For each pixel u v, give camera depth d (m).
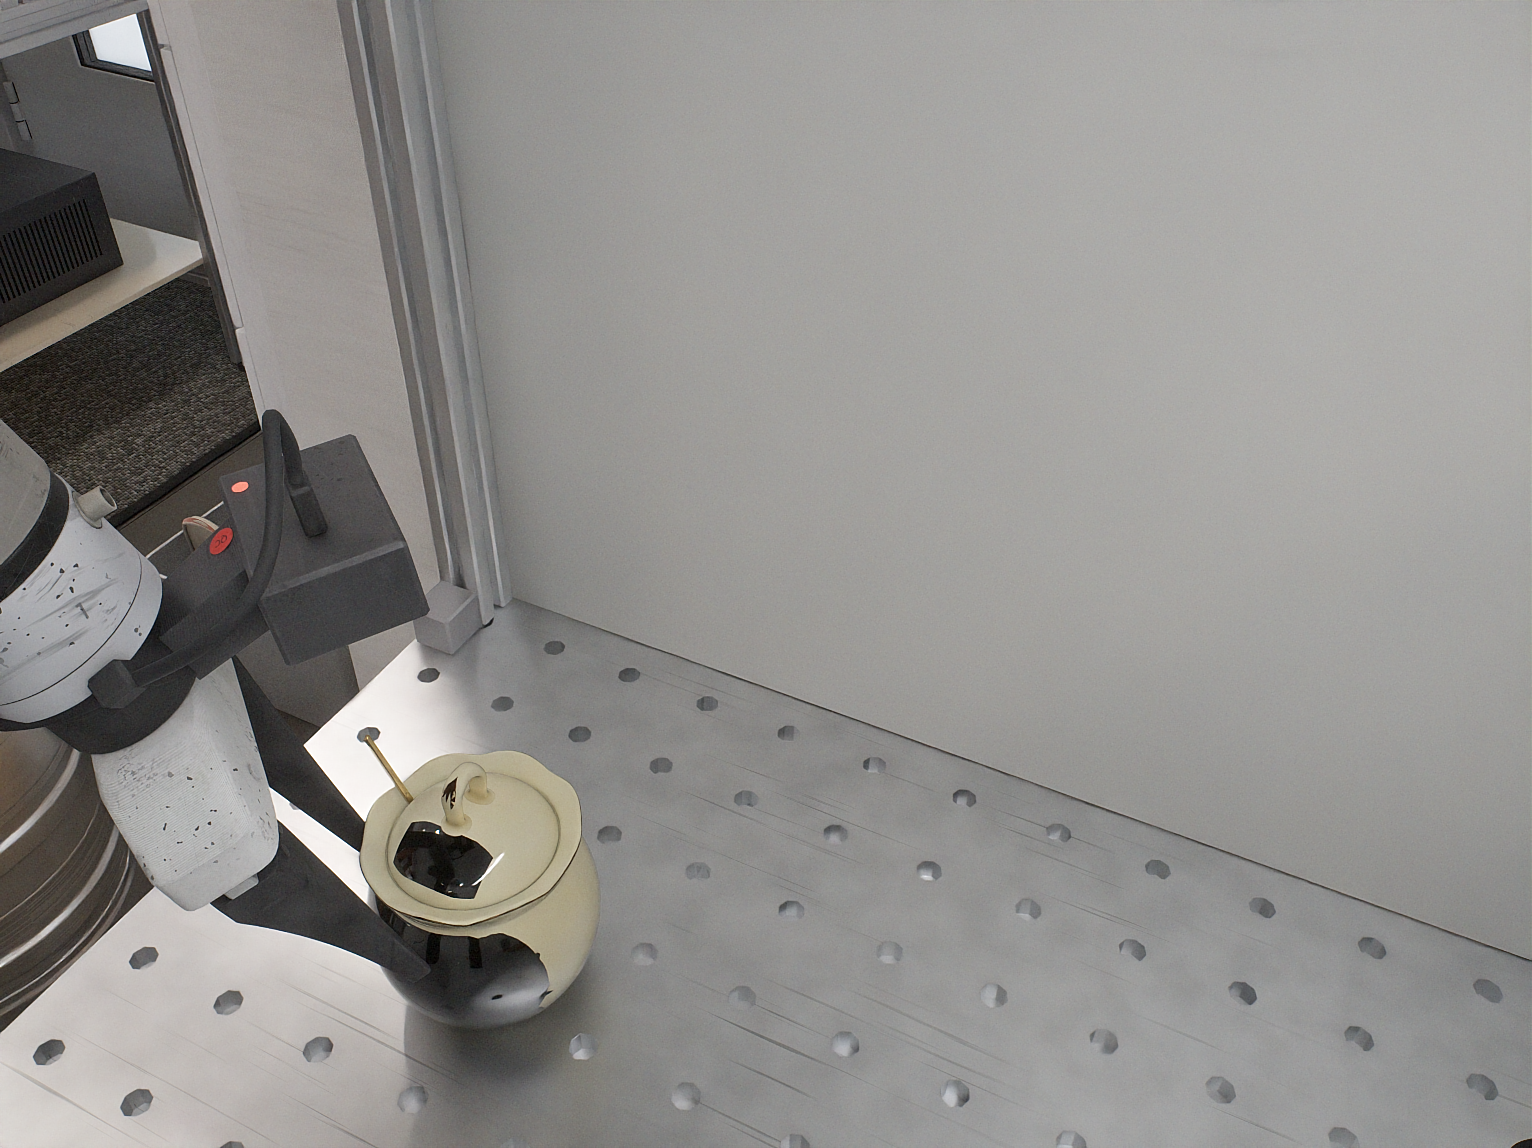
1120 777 0.661
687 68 0.543
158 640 0.398
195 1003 0.580
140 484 2.199
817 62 0.516
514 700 0.731
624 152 0.580
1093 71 0.471
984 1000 0.603
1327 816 0.617
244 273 1.668
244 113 1.141
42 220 2.153
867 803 0.678
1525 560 0.503
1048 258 0.520
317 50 1.065
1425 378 0.481
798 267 0.574
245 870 0.396
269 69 1.099
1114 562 0.588
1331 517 0.529
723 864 0.645
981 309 0.546
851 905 0.628
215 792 0.393
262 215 1.204
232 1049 0.563
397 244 0.634
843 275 0.566
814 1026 0.577
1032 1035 0.576
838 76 0.516
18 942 1.324
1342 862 0.628
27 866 1.301
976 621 0.645
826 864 0.647
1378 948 0.621
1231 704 0.604
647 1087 0.553
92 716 0.388
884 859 0.650
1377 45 0.427
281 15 1.061
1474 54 0.417
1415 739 0.571
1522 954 0.612
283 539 0.398
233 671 0.456
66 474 2.217
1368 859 0.620
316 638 0.399
